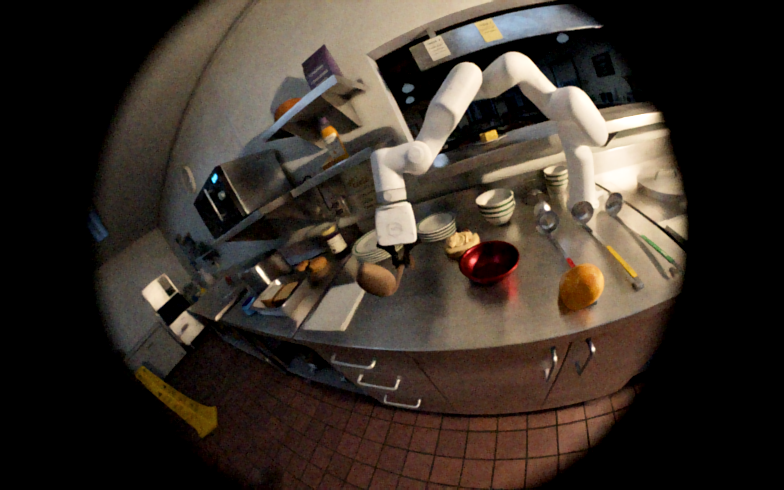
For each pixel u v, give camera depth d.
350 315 0.595
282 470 0.668
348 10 0.566
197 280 3.306
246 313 0.875
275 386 1.407
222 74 0.857
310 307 0.741
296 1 0.556
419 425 0.821
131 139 0.778
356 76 0.742
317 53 0.626
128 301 1.983
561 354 0.316
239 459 0.723
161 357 1.977
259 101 0.915
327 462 0.717
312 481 0.599
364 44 0.652
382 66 2.807
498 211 0.614
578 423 0.424
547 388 0.412
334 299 0.714
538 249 0.477
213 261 2.203
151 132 0.939
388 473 0.603
